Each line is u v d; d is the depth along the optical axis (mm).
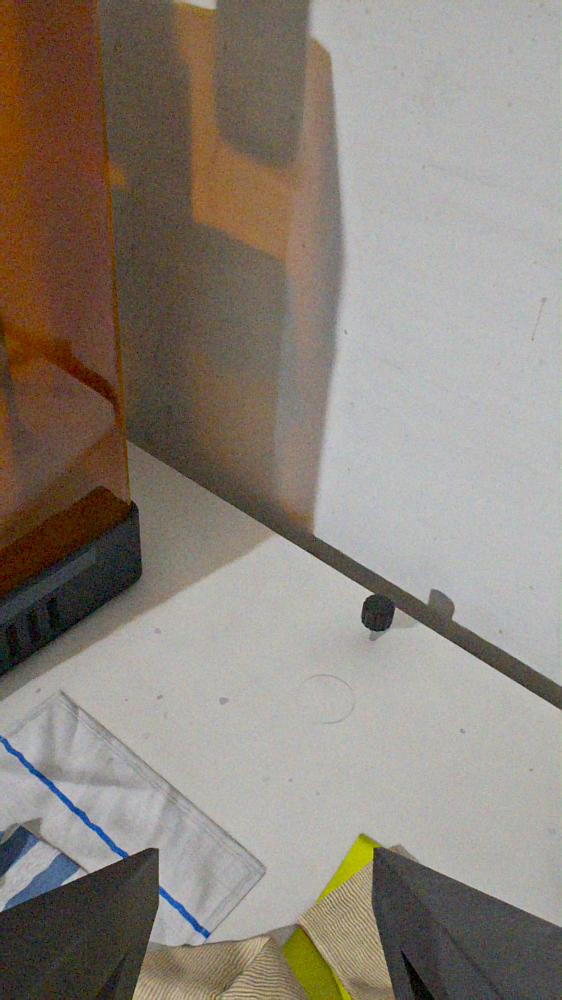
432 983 101
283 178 629
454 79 510
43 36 722
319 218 625
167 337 808
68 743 582
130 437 933
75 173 781
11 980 82
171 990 449
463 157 530
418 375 634
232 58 608
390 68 534
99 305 854
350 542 776
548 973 84
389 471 701
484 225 543
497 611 697
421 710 627
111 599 687
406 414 660
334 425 717
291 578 721
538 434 590
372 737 606
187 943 489
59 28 706
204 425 836
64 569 611
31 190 837
